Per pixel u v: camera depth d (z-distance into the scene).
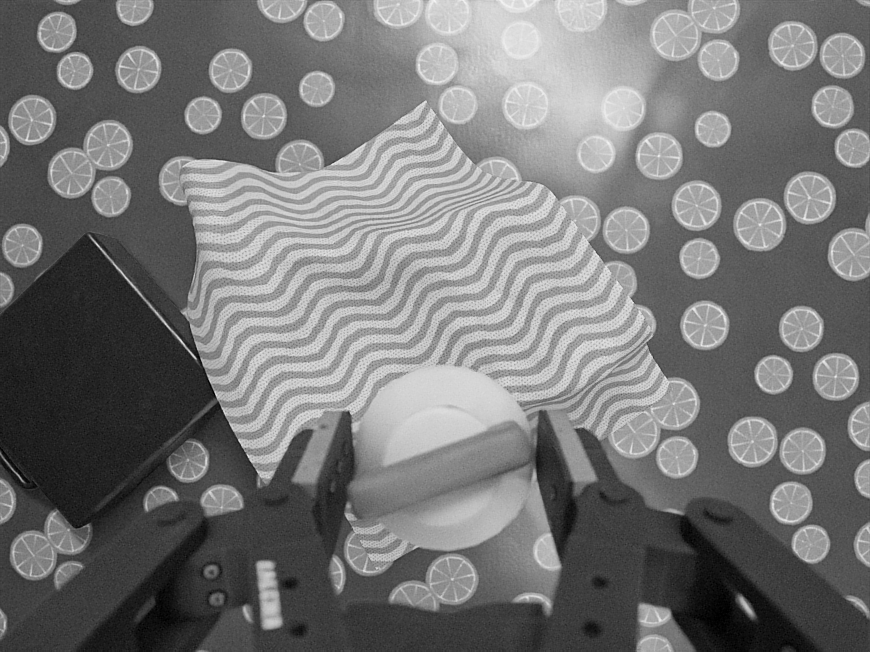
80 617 0.082
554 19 0.472
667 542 0.106
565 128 0.472
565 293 0.398
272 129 0.478
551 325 0.402
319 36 0.477
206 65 0.479
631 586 0.082
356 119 0.476
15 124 0.483
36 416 0.441
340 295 0.407
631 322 0.393
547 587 0.472
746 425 0.468
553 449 0.132
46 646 0.077
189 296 0.419
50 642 0.078
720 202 0.469
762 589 0.087
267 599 0.080
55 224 0.482
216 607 0.107
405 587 0.475
